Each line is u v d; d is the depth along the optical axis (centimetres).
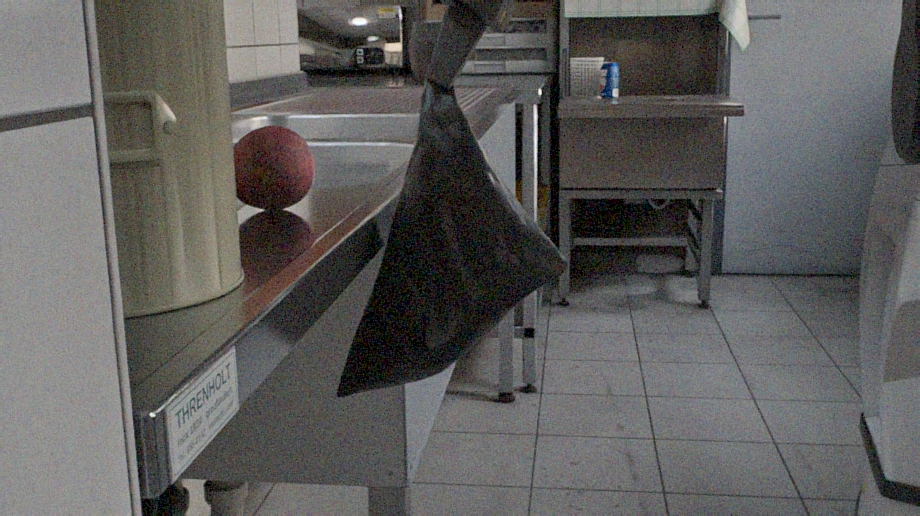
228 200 57.2
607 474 231.7
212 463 102.1
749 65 396.8
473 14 75.8
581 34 398.2
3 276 28.5
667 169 349.2
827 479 227.1
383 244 81.7
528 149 269.1
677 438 251.3
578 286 401.7
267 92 235.2
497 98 207.9
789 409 268.9
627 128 347.9
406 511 101.8
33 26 29.9
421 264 77.7
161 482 38.2
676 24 392.7
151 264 52.7
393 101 213.1
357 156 136.6
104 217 34.7
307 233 74.0
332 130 184.2
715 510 213.5
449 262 76.5
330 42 367.7
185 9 52.2
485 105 188.9
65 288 31.9
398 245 79.1
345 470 100.3
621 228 418.6
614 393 283.1
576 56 400.3
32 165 29.9
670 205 413.5
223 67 56.3
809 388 284.2
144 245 52.3
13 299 29.0
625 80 399.9
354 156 136.6
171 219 53.0
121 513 36.0
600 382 292.1
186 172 53.4
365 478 100.2
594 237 410.9
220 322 49.0
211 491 122.4
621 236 411.9
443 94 78.3
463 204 75.9
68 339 32.1
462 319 76.4
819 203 405.0
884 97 392.9
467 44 76.8
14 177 29.0
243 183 80.4
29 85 29.7
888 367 66.1
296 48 264.8
